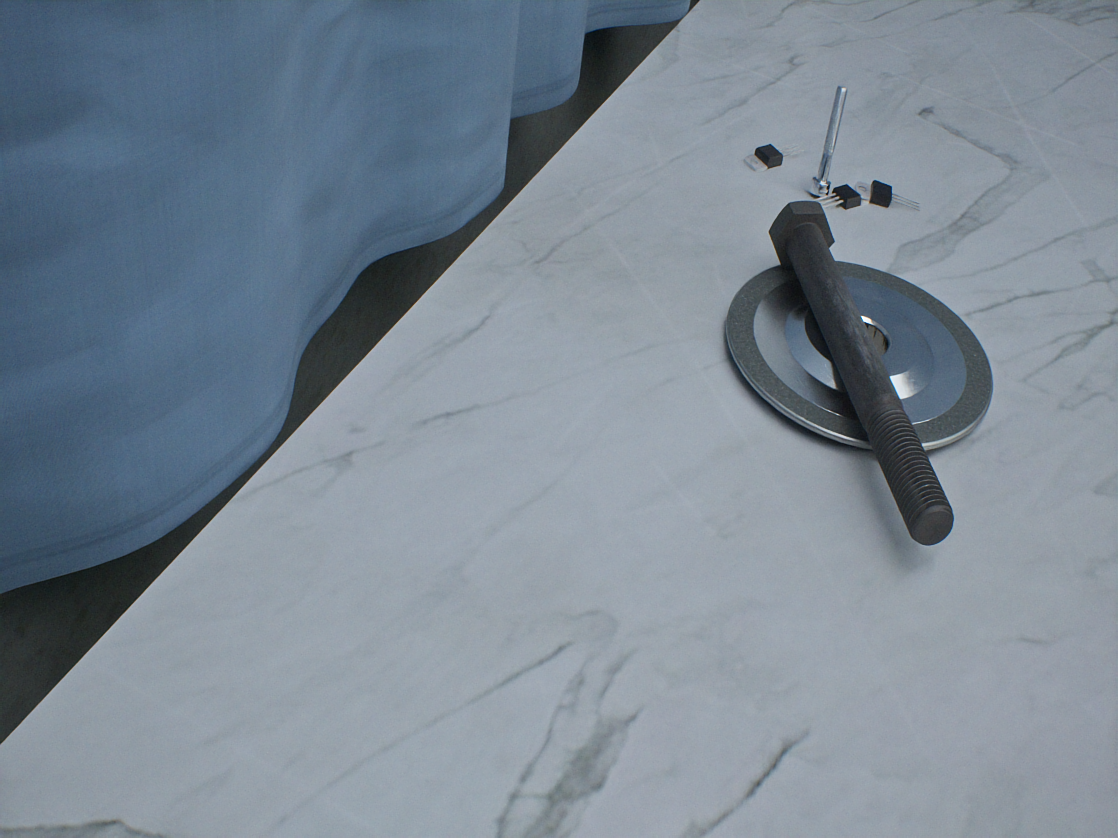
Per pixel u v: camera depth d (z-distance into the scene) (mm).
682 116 625
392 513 423
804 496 451
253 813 343
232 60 358
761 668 396
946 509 419
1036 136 653
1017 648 414
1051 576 438
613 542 425
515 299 510
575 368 485
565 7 595
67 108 325
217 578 396
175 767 349
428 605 398
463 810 351
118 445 379
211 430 406
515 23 524
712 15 705
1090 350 531
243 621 386
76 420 367
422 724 368
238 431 418
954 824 366
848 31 711
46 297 345
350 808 347
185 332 381
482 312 502
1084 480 474
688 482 449
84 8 317
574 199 564
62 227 338
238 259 389
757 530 437
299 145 424
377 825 344
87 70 324
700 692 387
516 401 468
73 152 331
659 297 522
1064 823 370
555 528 427
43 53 315
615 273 529
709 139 613
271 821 342
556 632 397
